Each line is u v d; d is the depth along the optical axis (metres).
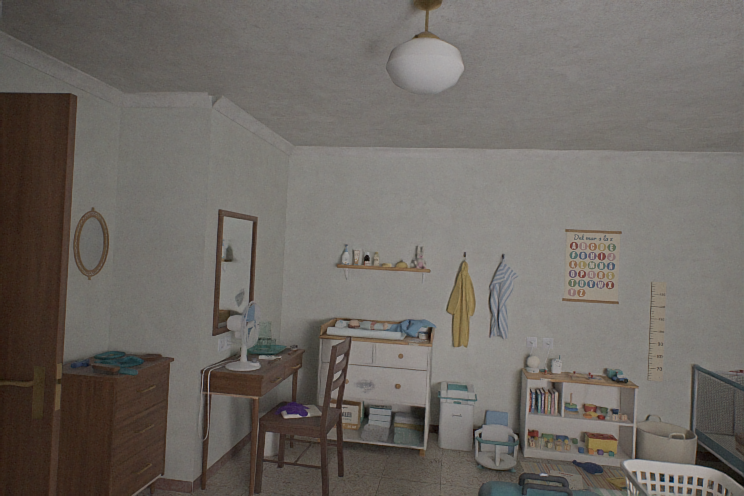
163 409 3.065
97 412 2.614
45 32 2.284
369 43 2.236
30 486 1.737
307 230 4.565
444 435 4.007
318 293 4.539
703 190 4.055
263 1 1.900
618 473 3.678
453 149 4.311
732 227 4.017
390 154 4.444
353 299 4.488
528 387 3.921
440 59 1.692
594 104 2.943
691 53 2.180
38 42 2.405
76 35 2.301
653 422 4.038
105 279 3.152
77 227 2.881
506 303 4.280
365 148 4.434
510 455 3.933
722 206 4.031
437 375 4.360
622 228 4.146
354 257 4.412
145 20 2.111
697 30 1.967
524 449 3.921
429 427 4.353
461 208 4.353
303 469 3.506
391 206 4.449
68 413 2.641
